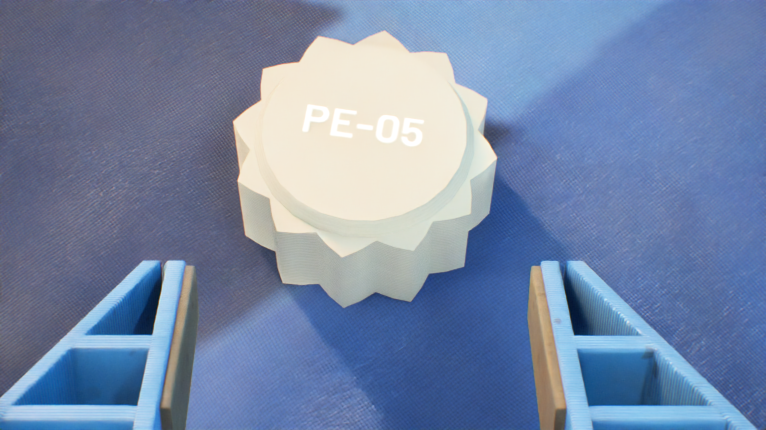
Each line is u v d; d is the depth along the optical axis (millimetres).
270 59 203
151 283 162
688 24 205
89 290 188
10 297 187
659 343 150
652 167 195
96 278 189
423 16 206
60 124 198
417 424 180
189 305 158
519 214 192
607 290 158
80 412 140
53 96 200
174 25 205
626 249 190
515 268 189
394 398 181
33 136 198
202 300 187
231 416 180
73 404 152
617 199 193
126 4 207
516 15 206
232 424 180
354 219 175
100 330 154
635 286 188
